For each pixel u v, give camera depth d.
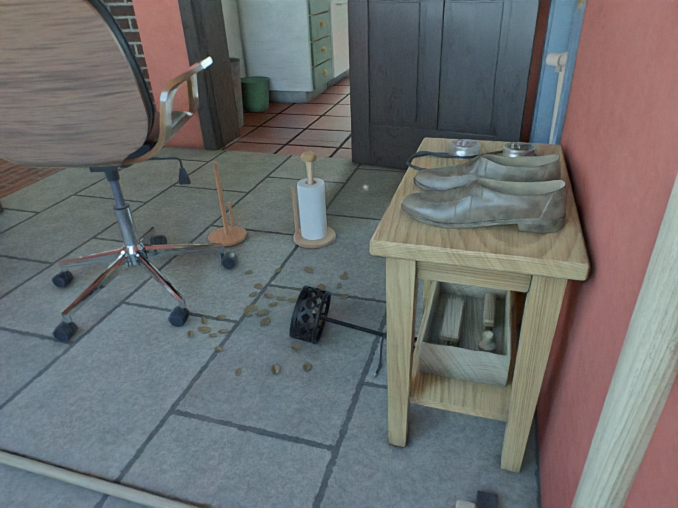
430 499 1.041
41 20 1.064
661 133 0.553
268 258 1.935
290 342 1.495
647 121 0.610
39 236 2.171
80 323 1.614
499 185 0.912
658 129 0.565
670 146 0.520
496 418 1.063
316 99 4.250
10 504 1.065
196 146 3.172
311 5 3.801
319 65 4.113
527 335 0.902
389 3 2.335
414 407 1.259
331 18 4.271
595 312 0.757
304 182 1.944
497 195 0.865
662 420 0.456
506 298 1.359
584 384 0.773
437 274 0.909
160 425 1.237
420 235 0.880
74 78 1.156
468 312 1.351
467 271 0.888
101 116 1.228
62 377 1.399
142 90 1.231
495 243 0.846
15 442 1.208
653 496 0.456
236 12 3.902
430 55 2.355
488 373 1.113
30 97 1.180
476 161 1.004
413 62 2.412
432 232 0.888
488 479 1.077
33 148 1.279
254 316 1.614
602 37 0.964
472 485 1.066
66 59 1.125
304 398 1.298
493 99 2.329
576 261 0.786
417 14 2.301
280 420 1.238
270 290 1.741
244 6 3.891
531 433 1.177
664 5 0.598
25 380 1.393
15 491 1.092
